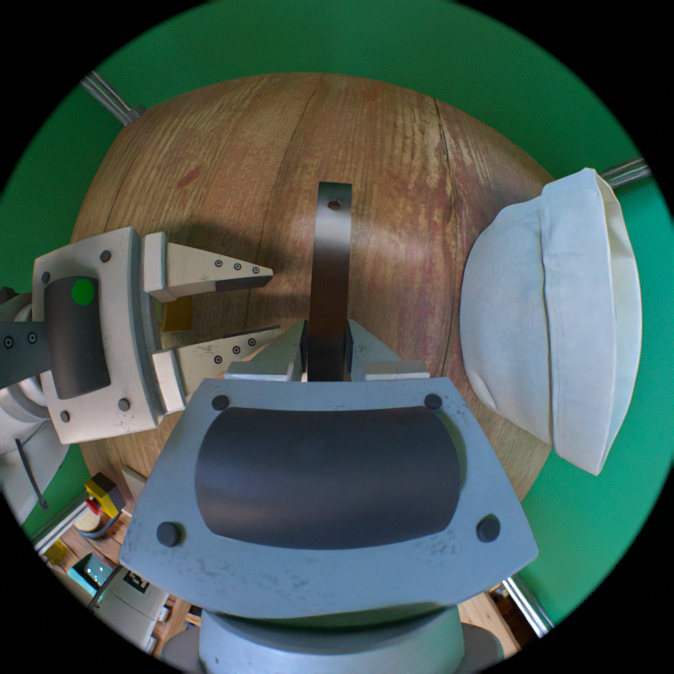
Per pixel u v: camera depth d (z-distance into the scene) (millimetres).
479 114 134
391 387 67
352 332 122
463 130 150
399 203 163
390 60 89
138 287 68
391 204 163
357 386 67
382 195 162
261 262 164
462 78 80
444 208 165
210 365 88
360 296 171
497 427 195
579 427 50
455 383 184
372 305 172
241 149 147
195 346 83
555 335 67
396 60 87
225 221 158
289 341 111
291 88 134
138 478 173
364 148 154
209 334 168
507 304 108
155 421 65
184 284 80
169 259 73
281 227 162
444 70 79
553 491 166
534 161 156
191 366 82
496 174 160
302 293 169
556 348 67
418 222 166
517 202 166
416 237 168
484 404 179
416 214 165
